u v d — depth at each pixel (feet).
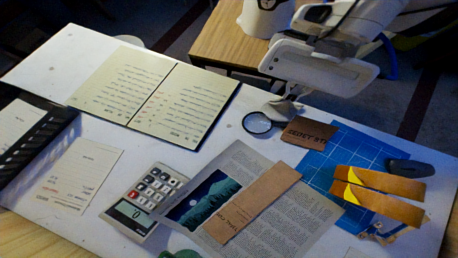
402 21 0.729
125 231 0.907
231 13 1.574
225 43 1.474
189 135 1.158
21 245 0.880
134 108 1.216
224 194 1.079
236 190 1.088
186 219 1.025
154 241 1.008
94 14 4.725
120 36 3.160
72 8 4.790
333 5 0.596
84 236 1.015
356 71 0.770
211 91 1.256
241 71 1.530
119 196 1.080
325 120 1.230
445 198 1.077
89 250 0.995
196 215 1.040
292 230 1.023
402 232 0.916
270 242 1.005
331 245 1.002
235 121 1.228
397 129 3.752
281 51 0.786
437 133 3.726
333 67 0.788
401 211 0.692
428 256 0.986
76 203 1.064
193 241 1.004
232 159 1.143
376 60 4.282
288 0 1.155
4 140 1.163
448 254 0.979
